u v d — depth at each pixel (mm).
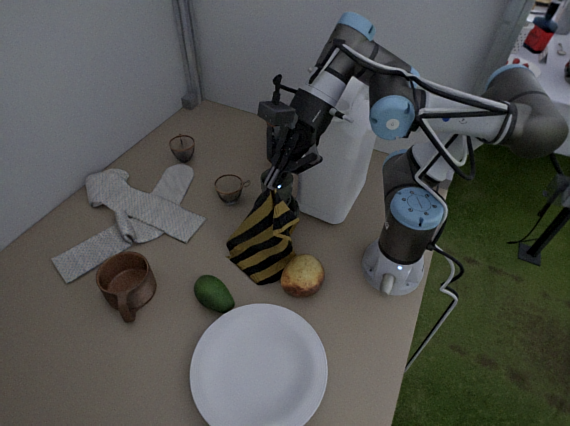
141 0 909
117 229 831
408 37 845
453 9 771
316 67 592
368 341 681
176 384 617
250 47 1039
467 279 1812
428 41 832
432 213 628
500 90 587
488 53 766
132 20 904
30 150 776
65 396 597
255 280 753
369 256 759
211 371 613
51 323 681
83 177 930
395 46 870
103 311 702
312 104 586
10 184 761
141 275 746
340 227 871
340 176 753
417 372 1481
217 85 1181
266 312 682
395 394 619
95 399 596
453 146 659
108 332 674
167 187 931
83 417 577
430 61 858
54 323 682
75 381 613
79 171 912
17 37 678
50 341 658
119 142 1002
